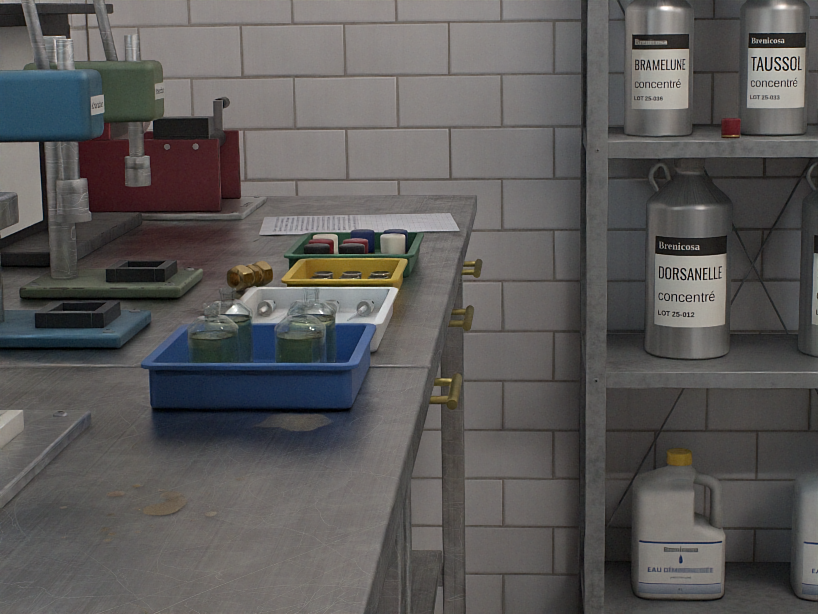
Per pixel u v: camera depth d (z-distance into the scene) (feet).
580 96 10.121
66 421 4.138
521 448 10.560
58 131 5.225
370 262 6.378
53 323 5.332
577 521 10.623
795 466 10.453
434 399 5.692
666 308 9.483
